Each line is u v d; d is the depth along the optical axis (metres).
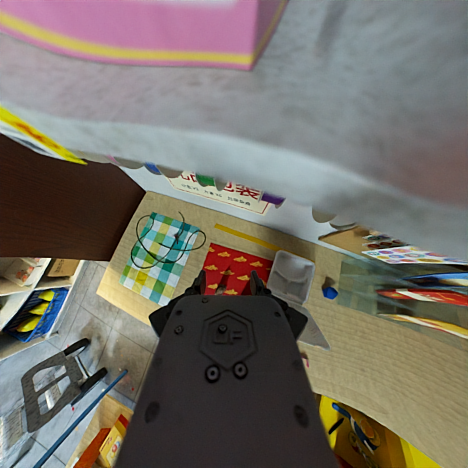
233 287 0.503
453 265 0.272
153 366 0.059
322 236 0.444
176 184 0.470
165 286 0.516
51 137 0.050
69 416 1.044
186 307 0.099
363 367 0.396
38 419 0.726
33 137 0.056
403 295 0.340
